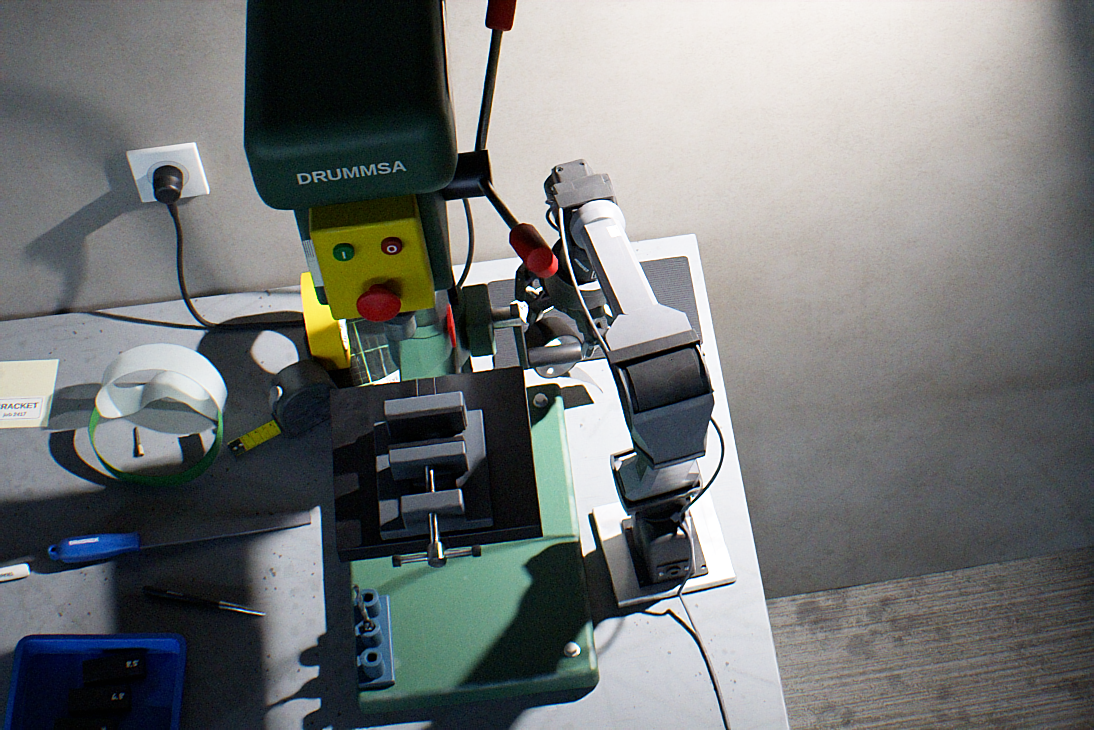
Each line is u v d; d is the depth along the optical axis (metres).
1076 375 3.088
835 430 3.078
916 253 2.841
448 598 2.293
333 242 1.760
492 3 1.923
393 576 2.314
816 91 2.606
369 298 1.783
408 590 2.300
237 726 2.210
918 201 2.772
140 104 2.434
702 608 2.323
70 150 2.463
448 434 2.126
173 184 2.477
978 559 3.381
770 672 2.263
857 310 2.901
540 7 2.440
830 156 2.687
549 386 2.506
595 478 2.452
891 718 3.196
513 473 2.097
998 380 3.063
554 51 2.489
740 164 2.669
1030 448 3.194
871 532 3.275
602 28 2.478
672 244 2.711
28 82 2.381
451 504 2.018
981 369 3.038
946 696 3.222
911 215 2.788
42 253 2.570
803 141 2.661
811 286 2.851
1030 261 2.894
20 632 2.289
